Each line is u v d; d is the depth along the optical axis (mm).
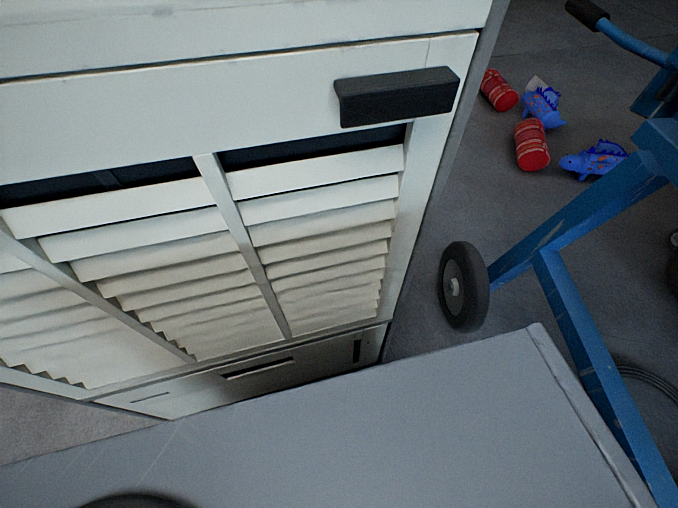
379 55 161
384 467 142
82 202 193
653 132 390
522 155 1216
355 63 161
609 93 1640
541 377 165
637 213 1141
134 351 367
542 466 143
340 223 271
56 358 333
